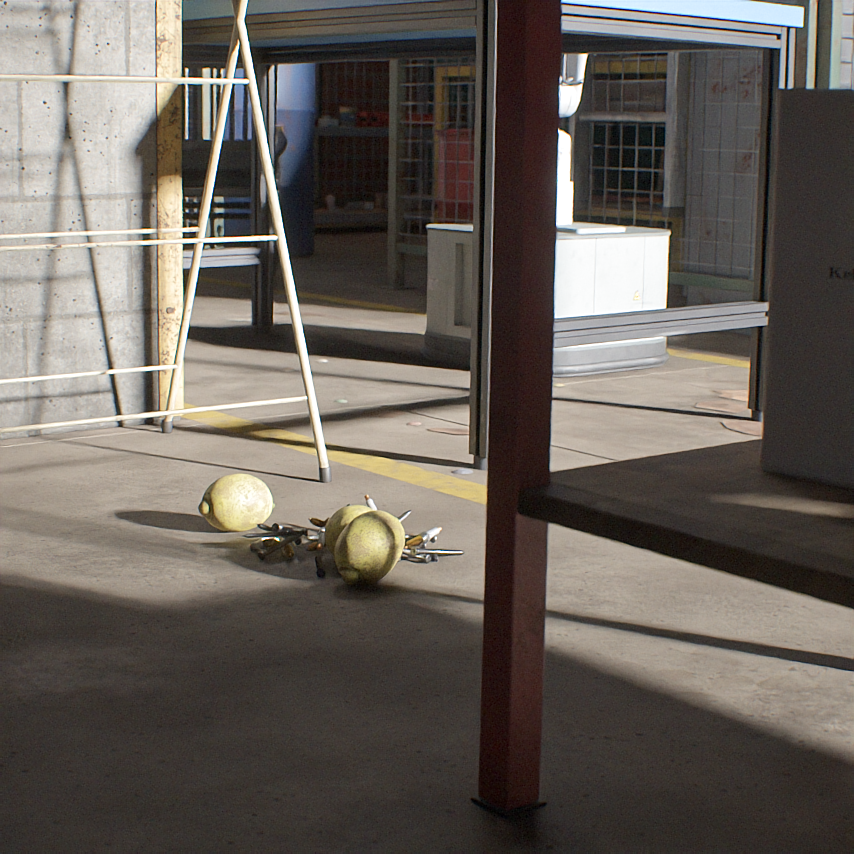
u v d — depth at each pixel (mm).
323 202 8600
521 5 1152
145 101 2801
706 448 1373
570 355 3509
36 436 2778
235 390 3289
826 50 3959
